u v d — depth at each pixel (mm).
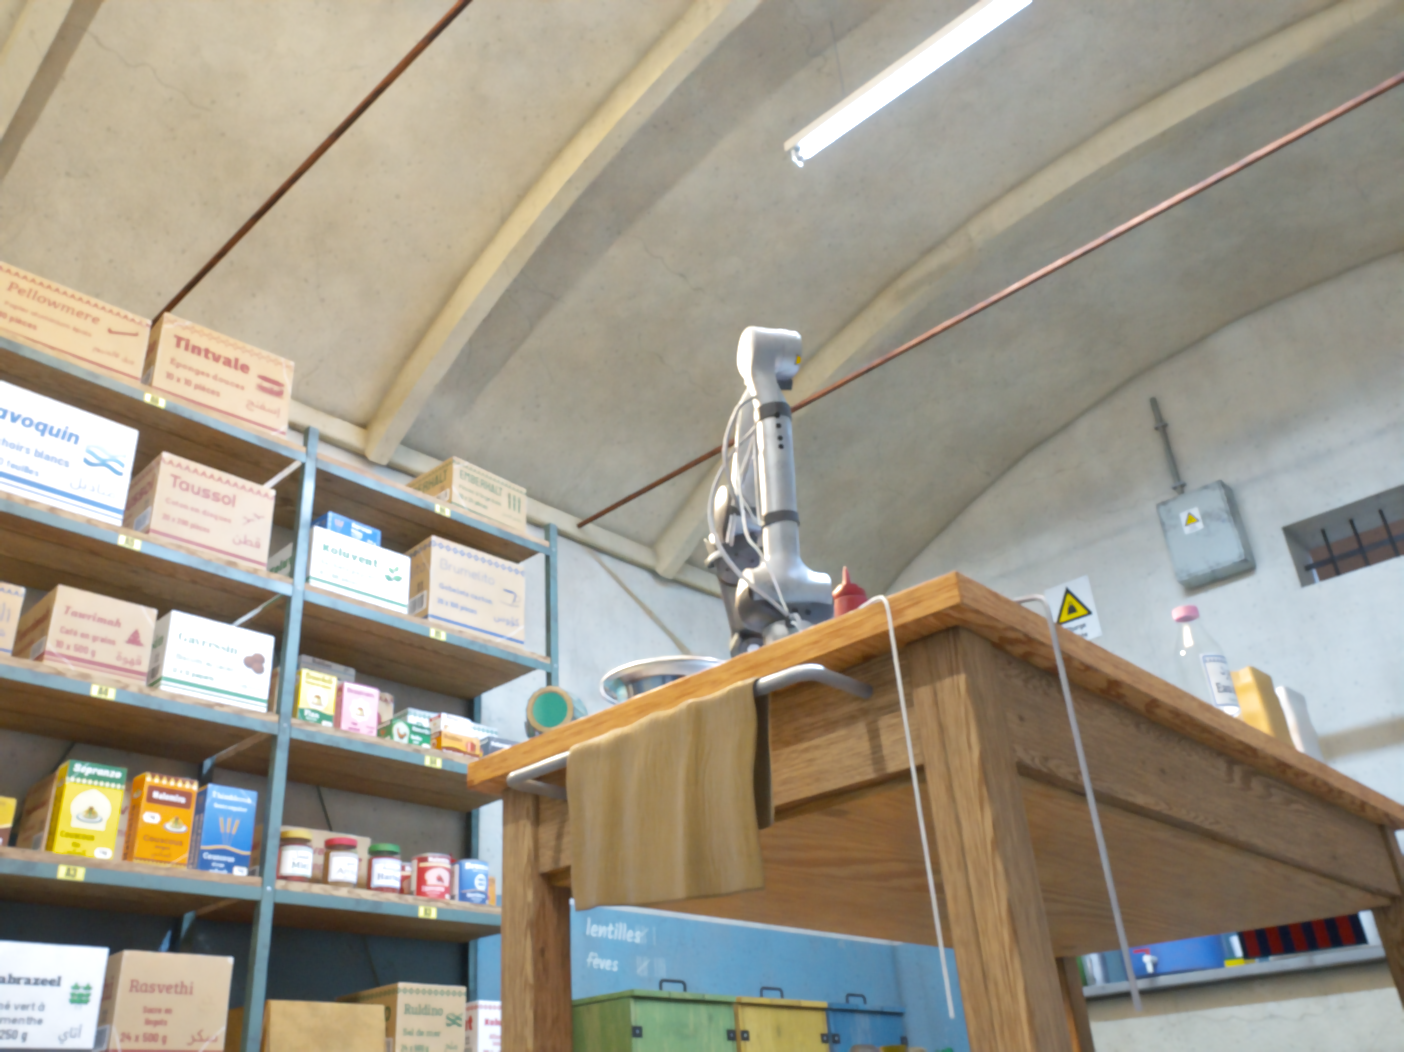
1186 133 3814
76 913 2717
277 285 3465
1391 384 4242
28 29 2712
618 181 3622
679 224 3809
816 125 3213
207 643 2771
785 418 1567
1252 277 4493
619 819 1344
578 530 4418
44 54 2757
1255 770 1794
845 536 5211
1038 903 1134
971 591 1209
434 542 3409
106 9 2850
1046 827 1452
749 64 3410
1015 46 3474
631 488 4510
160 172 3147
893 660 1284
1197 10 3381
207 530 2881
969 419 4947
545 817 1614
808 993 4470
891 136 3714
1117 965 4303
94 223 3158
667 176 3654
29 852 2311
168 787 2590
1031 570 5050
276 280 3455
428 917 2905
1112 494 4889
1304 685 4144
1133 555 4742
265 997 2963
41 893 2562
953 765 1182
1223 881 1848
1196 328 4746
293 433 3675
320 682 2959
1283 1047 3511
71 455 2697
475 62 3219
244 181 3247
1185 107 3592
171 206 3211
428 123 3315
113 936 2757
